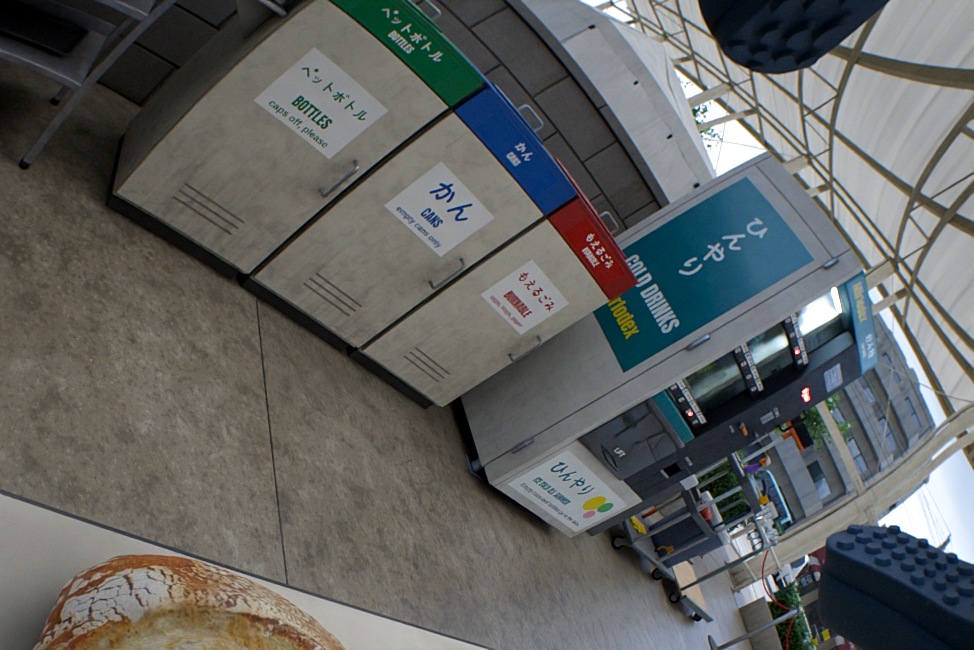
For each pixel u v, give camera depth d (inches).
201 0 63.99
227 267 73.11
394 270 75.51
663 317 85.49
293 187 63.99
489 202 68.26
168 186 61.37
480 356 90.24
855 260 62.81
